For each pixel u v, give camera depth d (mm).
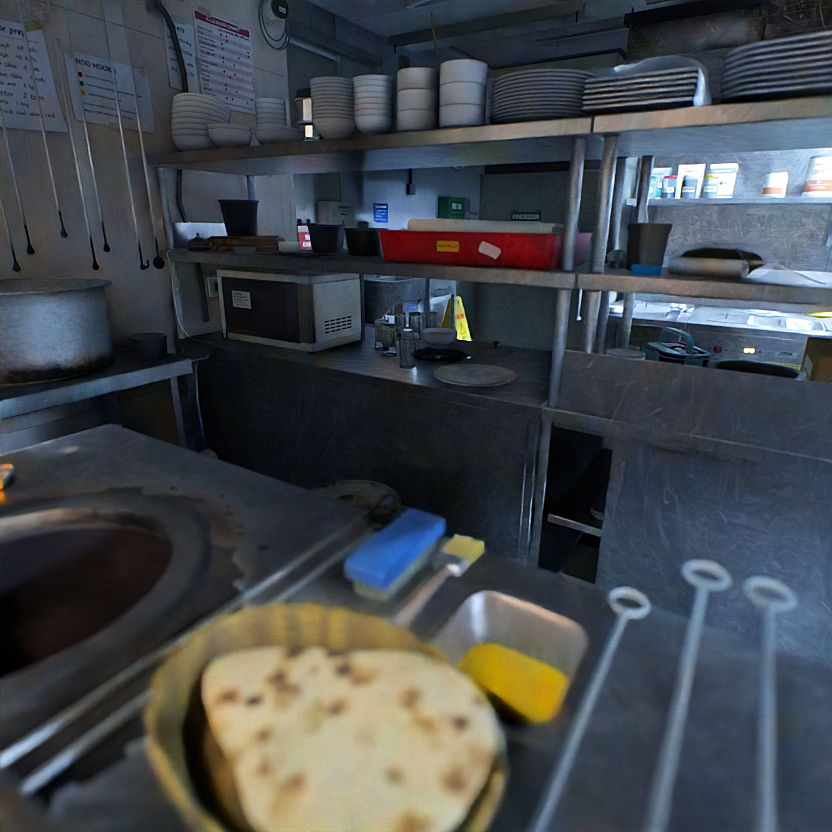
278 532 777
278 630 530
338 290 2073
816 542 1259
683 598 1465
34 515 811
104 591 983
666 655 562
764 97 1074
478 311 3521
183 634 572
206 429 2349
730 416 1249
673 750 381
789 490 1259
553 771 441
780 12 2250
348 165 1957
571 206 1310
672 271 1341
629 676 535
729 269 1233
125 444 1076
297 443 2064
